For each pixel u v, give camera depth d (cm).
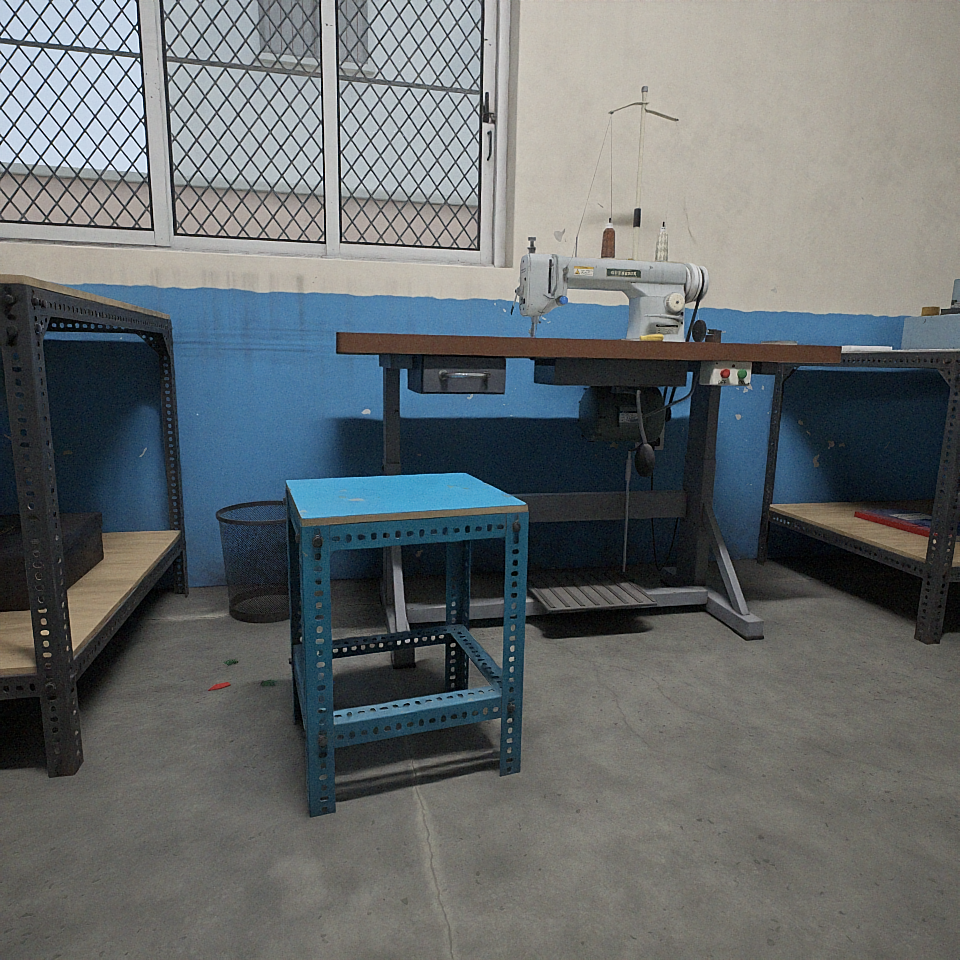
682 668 154.6
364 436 205.3
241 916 83.6
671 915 85.0
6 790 106.9
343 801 105.7
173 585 201.0
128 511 194.4
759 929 83.1
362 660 155.6
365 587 205.7
